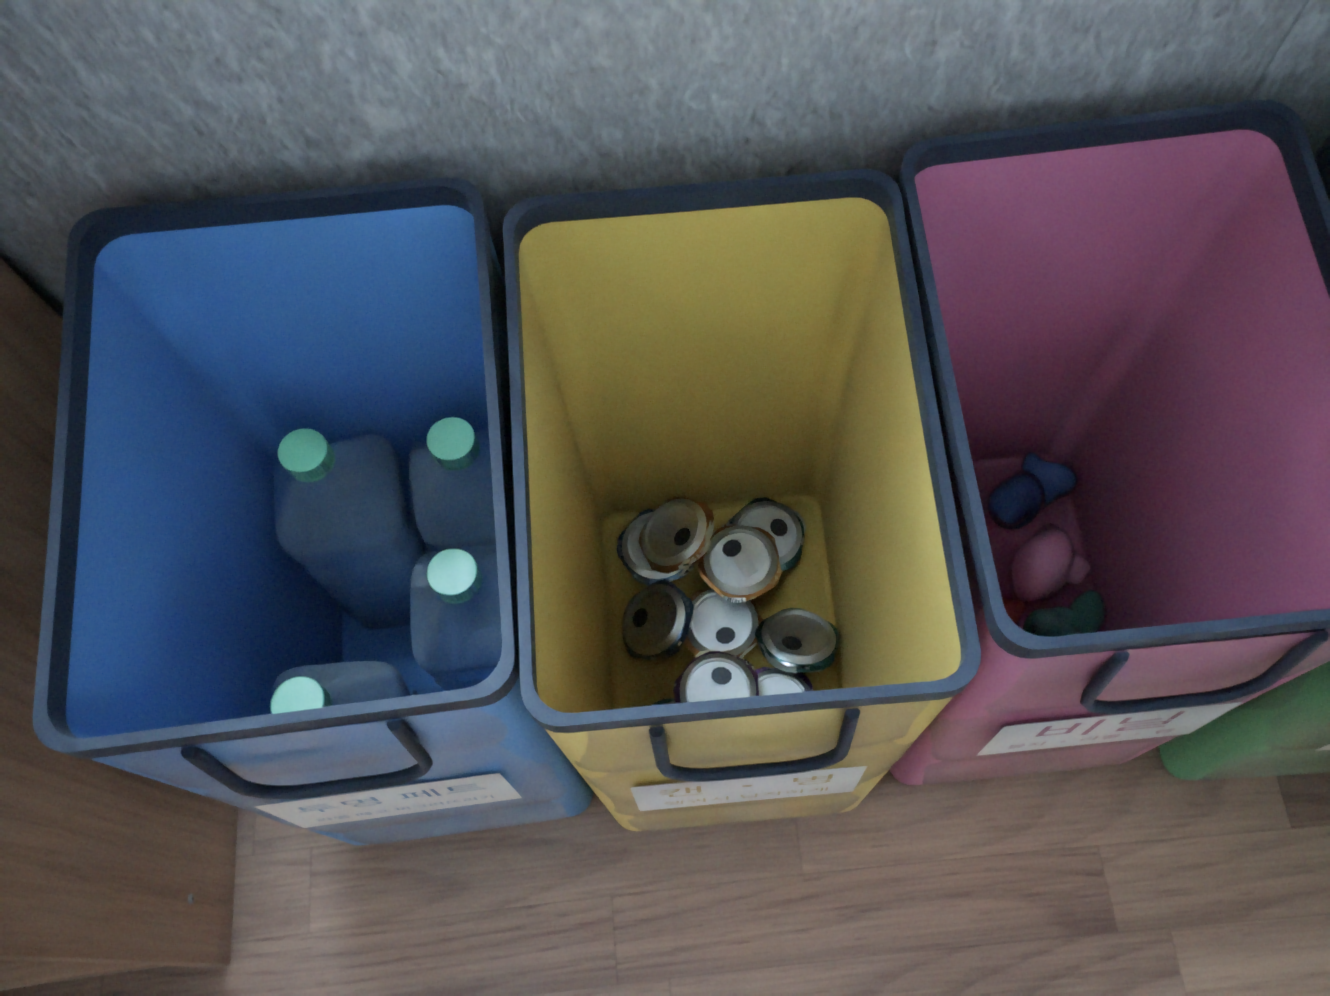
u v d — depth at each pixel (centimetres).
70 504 67.7
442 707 63.5
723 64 73.1
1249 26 75.4
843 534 105.4
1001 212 82.1
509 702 66.6
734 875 107.6
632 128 77.5
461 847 108.7
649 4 68.3
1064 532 111.7
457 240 79.3
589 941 105.9
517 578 65.0
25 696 77.7
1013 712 79.6
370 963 105.5
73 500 68.1
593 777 79.3
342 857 108.6
